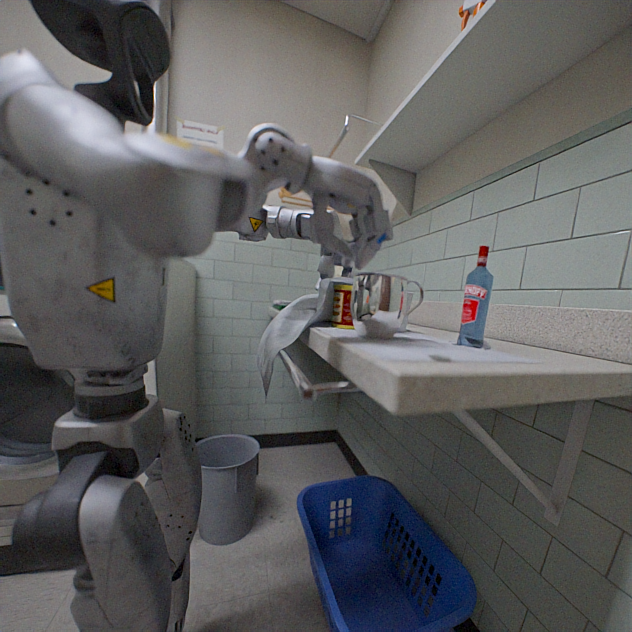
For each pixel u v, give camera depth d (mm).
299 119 1435
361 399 1512
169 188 157
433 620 756
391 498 1041
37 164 169
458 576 713
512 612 614
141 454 382
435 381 231
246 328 1562
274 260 1541
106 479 320
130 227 164
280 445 1774
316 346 464
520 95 610
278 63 1343
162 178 153
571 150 521
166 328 902
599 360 444
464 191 803
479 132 753
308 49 1375
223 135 1331
